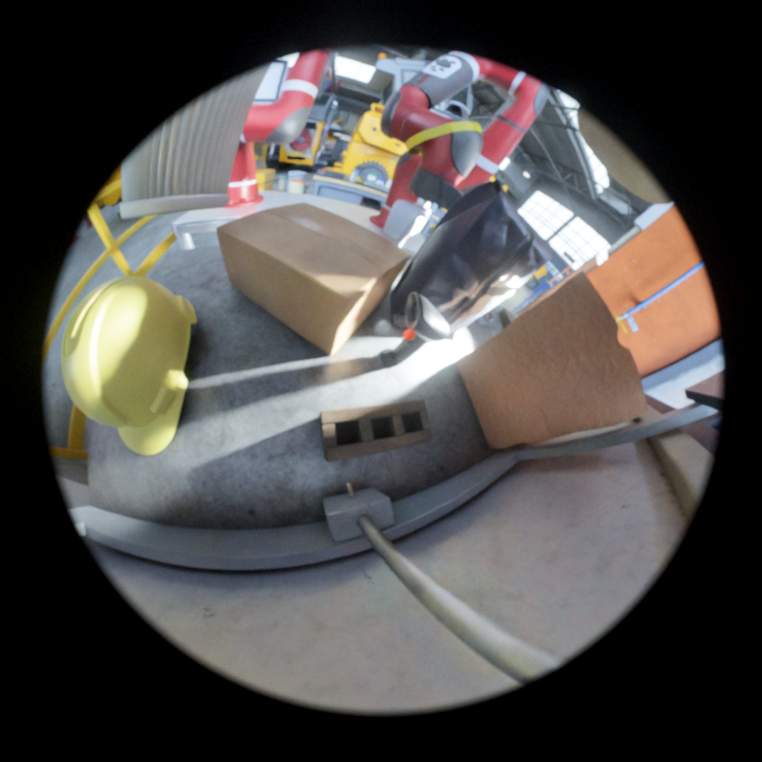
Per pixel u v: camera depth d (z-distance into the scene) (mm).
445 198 203
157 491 96
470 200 167
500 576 79
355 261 210
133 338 71
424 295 297
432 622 52
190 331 175
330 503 181
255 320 266
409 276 327
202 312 221
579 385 184
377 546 102
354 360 319
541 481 219
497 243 181
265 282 211
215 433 179
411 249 565
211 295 238
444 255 226
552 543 83
